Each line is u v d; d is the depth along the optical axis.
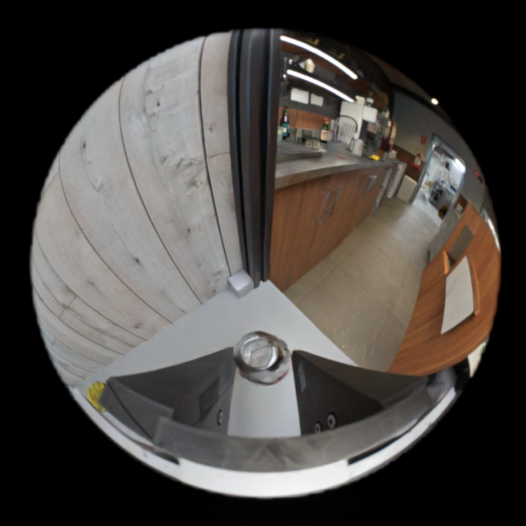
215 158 0.151
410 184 2.189
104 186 0.082
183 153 0.123
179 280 0.232
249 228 0.217
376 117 0.744
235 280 0.313
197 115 0.101
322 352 0.259
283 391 0.215
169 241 0.180
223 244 0.252
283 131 0.802
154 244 0.166
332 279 1.262
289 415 0.185
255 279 0.314
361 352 0.878
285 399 0.206
